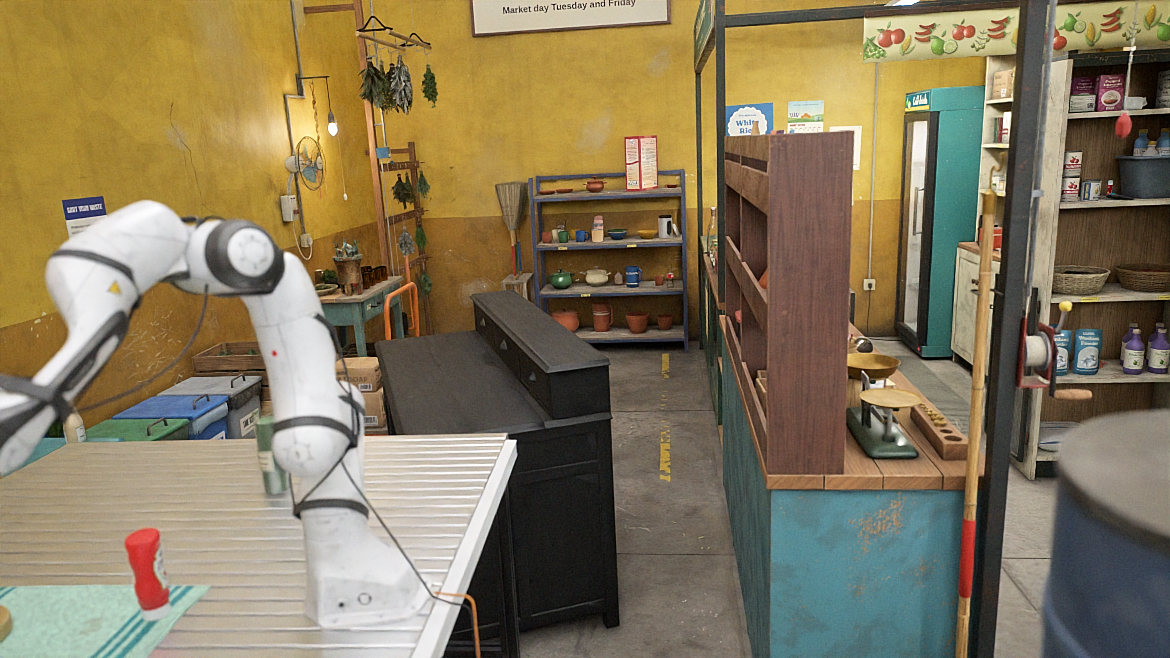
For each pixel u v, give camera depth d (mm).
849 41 5901
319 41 5540
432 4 6162
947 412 4626
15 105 2943
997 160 5258
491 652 2298
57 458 2174
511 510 2546
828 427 1867
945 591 1941
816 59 5955
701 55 4630
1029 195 1651
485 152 6389
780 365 1844
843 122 6040
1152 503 546
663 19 5981
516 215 6125
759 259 2469
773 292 1805
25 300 2967
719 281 3650
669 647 2626
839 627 1995
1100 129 3605
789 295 1803
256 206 4640
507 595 2251
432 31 6210
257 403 3839
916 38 3311
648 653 2601
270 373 1269
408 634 1301
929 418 2101
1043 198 3513
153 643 1305
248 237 1130
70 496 1928
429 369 3162
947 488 1866
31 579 1539
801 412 1865
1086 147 3629
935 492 1884
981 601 1877
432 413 2632
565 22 6063
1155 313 3768
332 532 1324
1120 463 611
